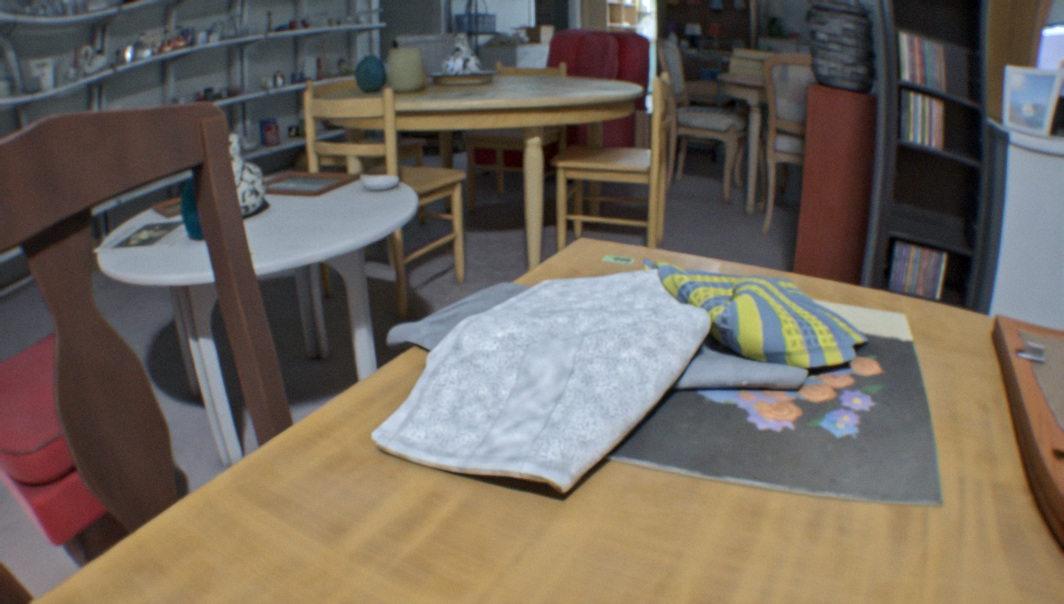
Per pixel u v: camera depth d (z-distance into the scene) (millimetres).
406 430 325
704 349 405
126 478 450
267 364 592
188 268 1187
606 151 2871
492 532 268
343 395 372
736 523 266
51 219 378
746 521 267
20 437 851
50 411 959
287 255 1238
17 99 2132
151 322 2294
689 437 326
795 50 6007
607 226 3337
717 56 4582
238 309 567
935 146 1246
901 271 1401
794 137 3034
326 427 341
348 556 251
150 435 483
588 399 316
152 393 490
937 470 273
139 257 1270
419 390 343
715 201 3833
